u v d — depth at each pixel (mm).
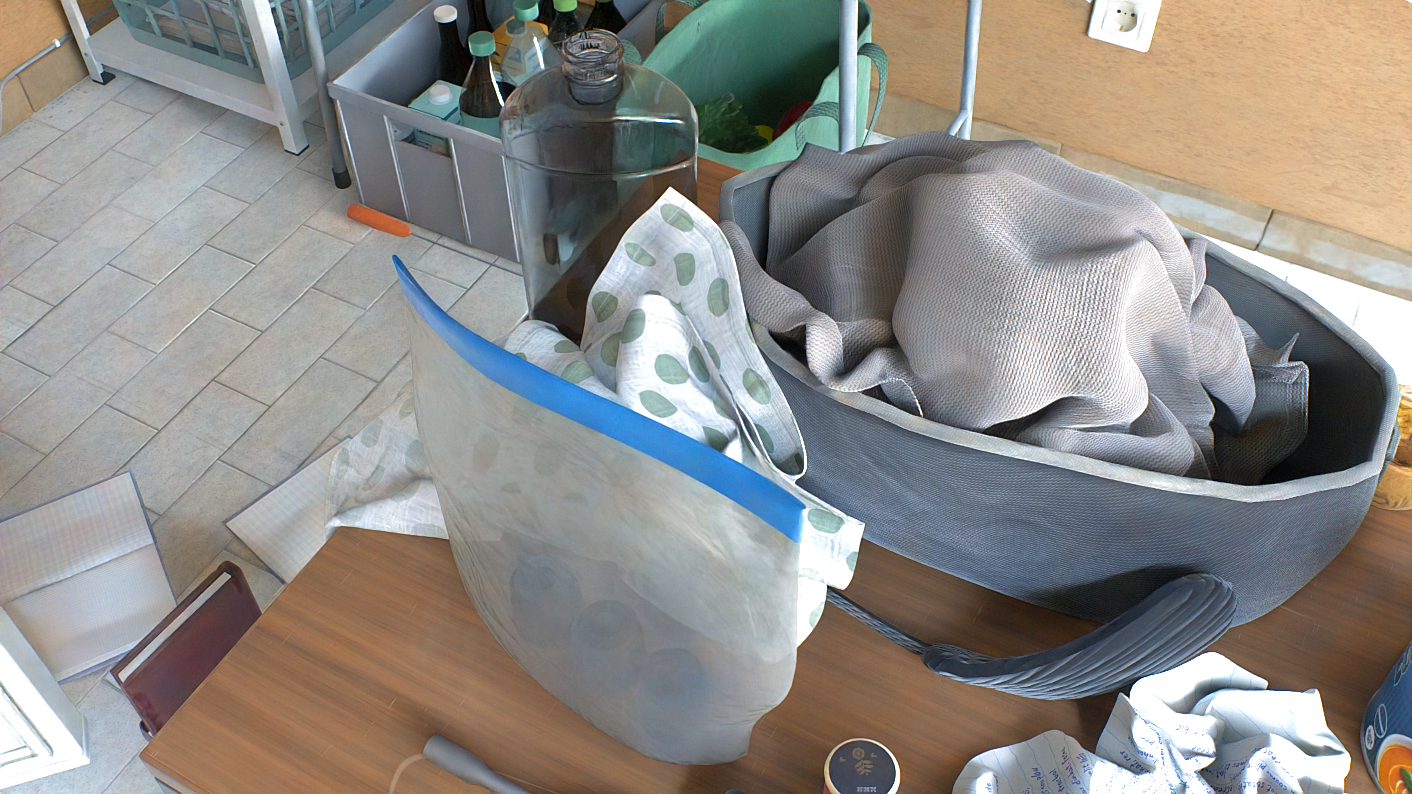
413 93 1966
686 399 578
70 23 2106
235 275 1862
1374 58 1606
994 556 568
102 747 1373
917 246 544
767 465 556
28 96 2111
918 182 561
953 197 543
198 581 1513
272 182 2001
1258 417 603
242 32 1964
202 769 547
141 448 1649
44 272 1874
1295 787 490
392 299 1823
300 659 582
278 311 1811
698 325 584
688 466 435
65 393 1714
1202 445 578
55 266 1882
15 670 1110
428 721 561
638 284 630
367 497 638
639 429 436
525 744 553
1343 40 1610
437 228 1896
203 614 1228
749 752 550
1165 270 540
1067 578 558
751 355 559
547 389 447
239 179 2007
